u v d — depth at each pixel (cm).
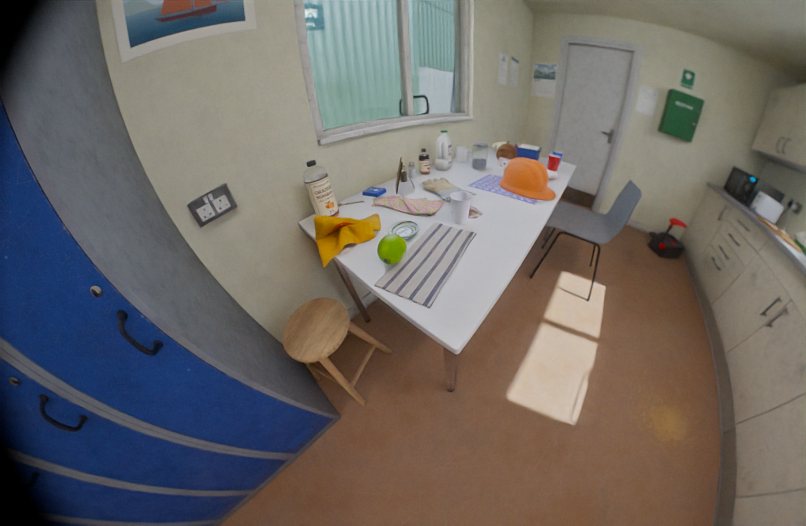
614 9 80.6
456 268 48.3
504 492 50.7
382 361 98.5
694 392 60.4
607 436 60.6
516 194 82.7
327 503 43.0
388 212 71.5
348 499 46.2
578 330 108.1
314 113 60.8
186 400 19.3
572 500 42.8
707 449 34.0
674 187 148.2
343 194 85.3
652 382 74.2
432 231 59.8
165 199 28.4
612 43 111.1
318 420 60.2
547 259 160.0
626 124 152.2
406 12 63.4
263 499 35.5
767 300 37.7
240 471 30.4
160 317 15.8
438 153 104.9
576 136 200.7
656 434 53.0
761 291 43.6
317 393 73.0
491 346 105.0
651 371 79.2
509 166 83.5
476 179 97.7
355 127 77.7
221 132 36.4
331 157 73.1
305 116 56.8
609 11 86.6
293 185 64.9
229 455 27.7
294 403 48.2
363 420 74.4
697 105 85.7
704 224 119.8
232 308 50.6
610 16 93.7
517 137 223.7
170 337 17.5
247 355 41.2
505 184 86.8
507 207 73.2
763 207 53.6
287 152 57.7
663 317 105.2
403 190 87.8
